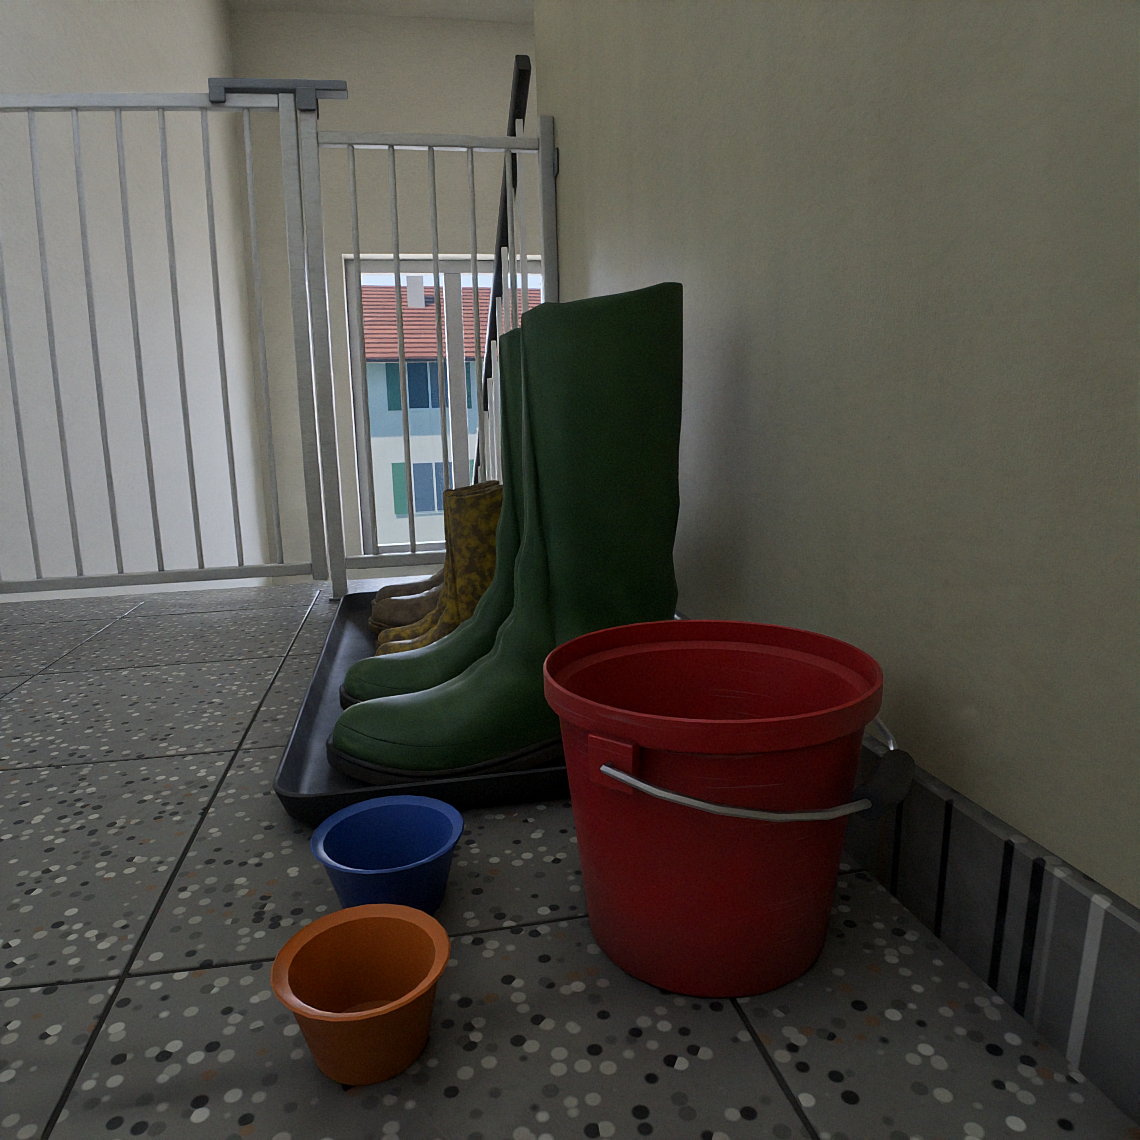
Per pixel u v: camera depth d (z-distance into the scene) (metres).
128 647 1.017
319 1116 0.298
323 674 0.824
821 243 0.484
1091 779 0.307
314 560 1.266
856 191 0.442
